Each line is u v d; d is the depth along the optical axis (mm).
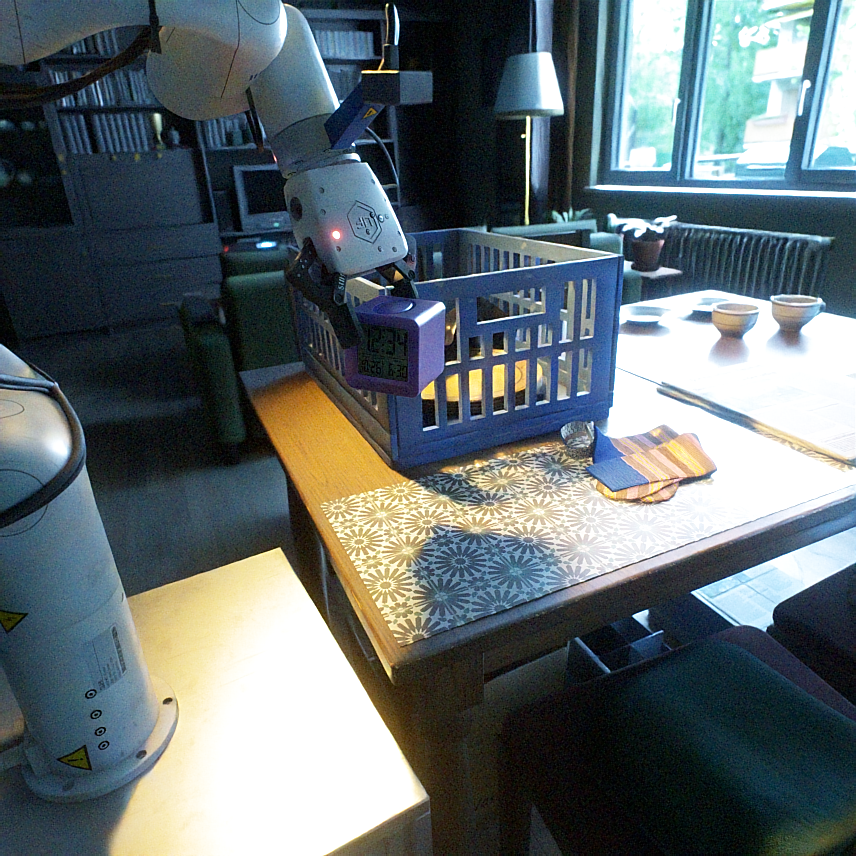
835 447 759
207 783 499
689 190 3238
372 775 498
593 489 718
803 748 639
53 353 4252
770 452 779
